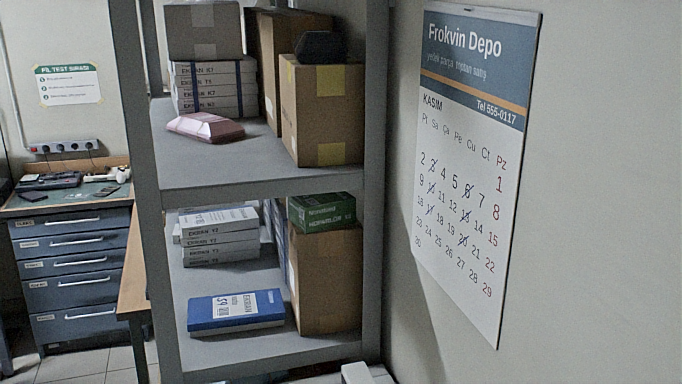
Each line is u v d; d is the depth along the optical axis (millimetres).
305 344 1043
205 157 1004
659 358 424
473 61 640
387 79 919
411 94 830
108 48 2954
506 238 610
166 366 950
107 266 2810
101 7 2880
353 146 957
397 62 870
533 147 551
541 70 527
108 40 2941
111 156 3145
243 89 1283
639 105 418
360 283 1057
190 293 1215
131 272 2022
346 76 912
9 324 3195
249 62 1266
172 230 1524
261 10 1290
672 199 398
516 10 549
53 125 3006
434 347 842
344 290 1053
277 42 1064
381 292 1024
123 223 2759
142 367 1884
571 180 501
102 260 2752
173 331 932
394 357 1028
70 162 3068
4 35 2801
